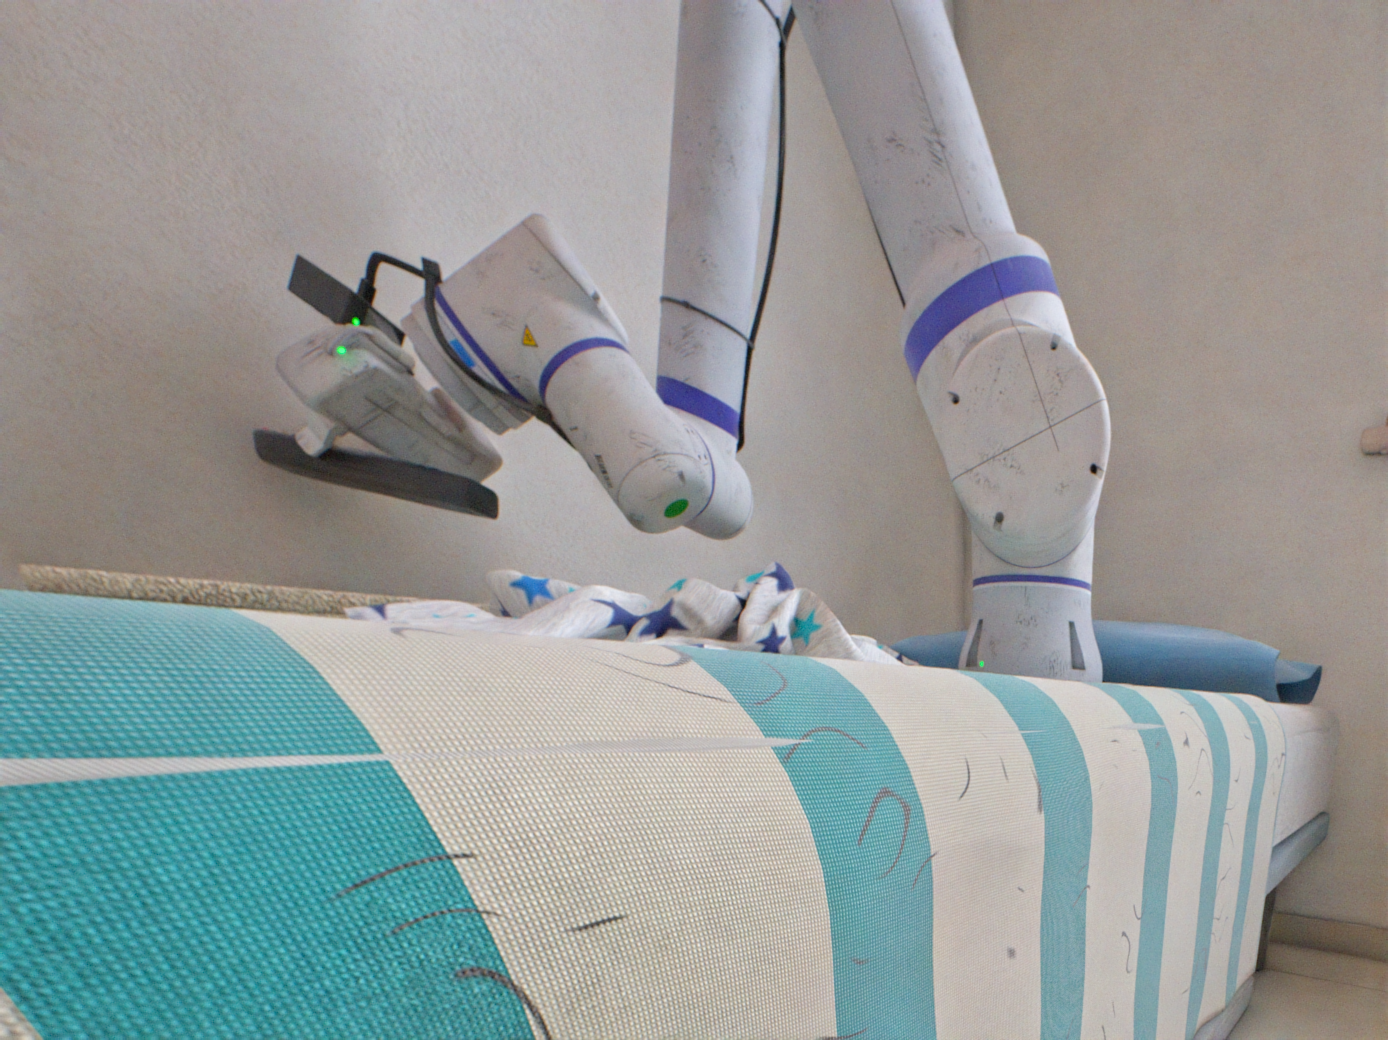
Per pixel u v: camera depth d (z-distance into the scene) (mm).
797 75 1071
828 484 1280
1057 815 380
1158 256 1274
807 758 236
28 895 106
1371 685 1350
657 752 193
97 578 374
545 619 304
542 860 164
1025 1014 395
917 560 1519
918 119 568
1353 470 1248
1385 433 1176
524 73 803
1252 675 1023
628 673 201
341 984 135
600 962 178
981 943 340
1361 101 1085
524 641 190
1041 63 1257
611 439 671
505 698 169
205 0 613
